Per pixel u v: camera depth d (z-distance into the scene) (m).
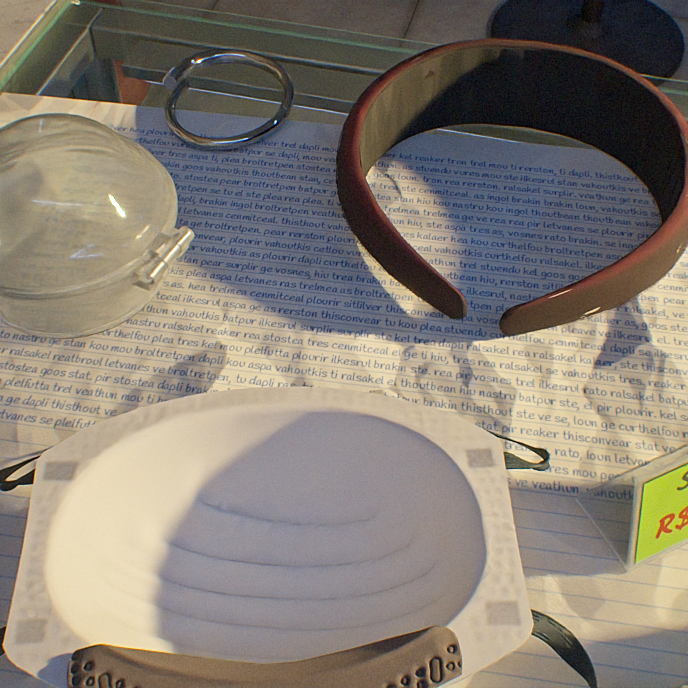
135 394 0.359
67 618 0.256
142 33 0.526
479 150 0.449
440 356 0.371
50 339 0.376
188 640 0.291
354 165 0.392
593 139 0.445
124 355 0.371
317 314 0.385
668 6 2.273
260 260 0.404
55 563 0.268
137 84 1.000
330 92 0.493
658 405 0.356
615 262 0.366
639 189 0.432
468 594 0.261
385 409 0.302
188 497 0.307
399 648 0.248
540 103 0.444
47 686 0.290
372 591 0.301
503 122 0.457
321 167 0.441
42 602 0.259
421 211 0.423
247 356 0.371
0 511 0.328
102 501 0.289
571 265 0.402
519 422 0.351
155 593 0.296
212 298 0.390
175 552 0.304
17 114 0.466
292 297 0.390
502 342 0.375
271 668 0.249
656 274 0.379
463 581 0.269
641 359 0.370
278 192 0.431
